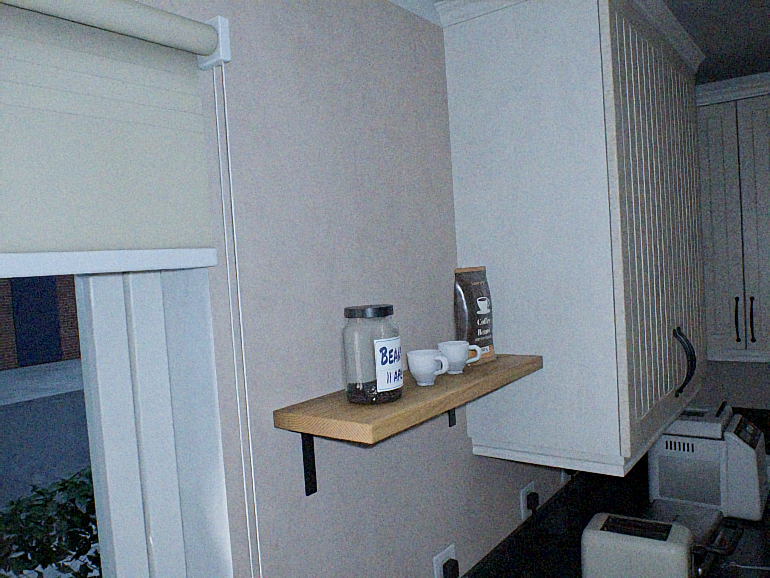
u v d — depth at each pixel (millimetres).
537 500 1675
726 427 2093
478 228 1385
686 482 2083
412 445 1261
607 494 2215
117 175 744
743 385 2654
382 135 1205
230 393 895
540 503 1772
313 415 910
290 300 996
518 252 1330
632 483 2405
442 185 1380
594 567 1595
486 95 1348
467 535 1432
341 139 1107
